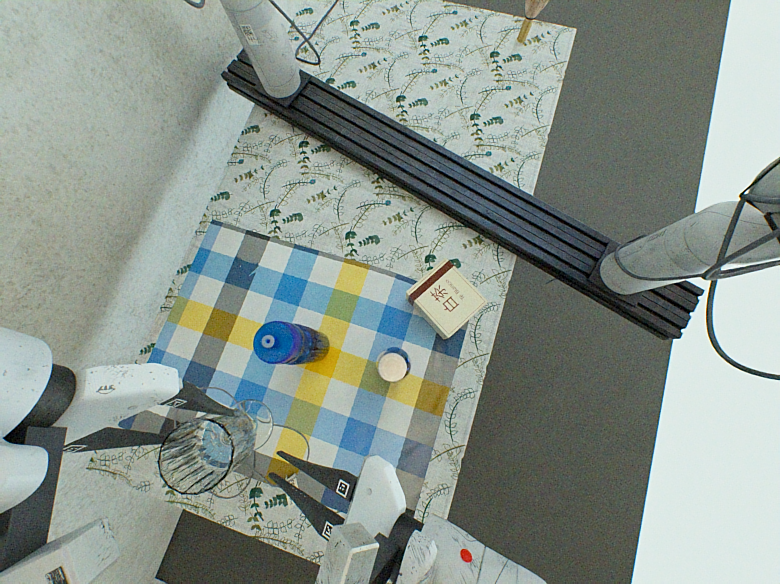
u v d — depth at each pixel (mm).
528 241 599
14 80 437
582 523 1181
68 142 518
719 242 366
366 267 638
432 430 573
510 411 1268
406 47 738
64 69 484
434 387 587
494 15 745
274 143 703
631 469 1209
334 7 770
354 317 619
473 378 588
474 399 581
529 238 594
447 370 592
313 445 576
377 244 647
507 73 713
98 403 195
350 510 283
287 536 550
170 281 818
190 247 663
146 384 212
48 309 566
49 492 164
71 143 522
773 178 290
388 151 642
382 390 590
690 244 394
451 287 560
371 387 592
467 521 1199
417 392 587
